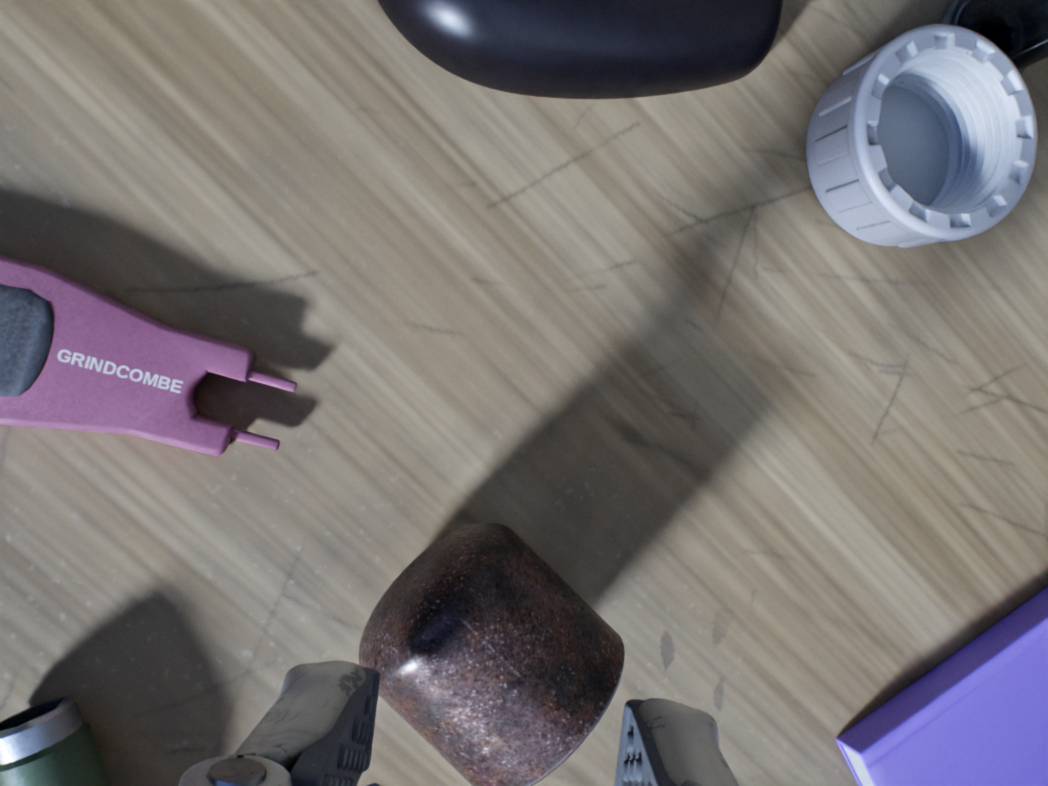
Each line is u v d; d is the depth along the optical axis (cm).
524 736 15.7
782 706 21.2
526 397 19.6
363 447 18.7
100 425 16.8
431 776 19.1
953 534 22.3
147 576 17.7
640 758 12.7
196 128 17.9
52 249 17.3
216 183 18.0
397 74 18.9
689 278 20.5
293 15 18.3
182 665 17.9
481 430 19.4
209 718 18.0
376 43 18.7
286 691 13.0
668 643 20.5
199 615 18.0
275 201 18.3
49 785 15.8
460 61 18.5
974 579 22.4
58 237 17.3
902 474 21.9
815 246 21.3
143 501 17.7
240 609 18.2
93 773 16.4
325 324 18.5
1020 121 19.9
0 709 17.1
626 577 20.2
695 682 20.6
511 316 19.5
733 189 20.8
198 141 17.9
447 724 15.8
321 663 13.9
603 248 20.0
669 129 20.4
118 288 17.6
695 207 20.5
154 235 17.7
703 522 20.6
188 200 17.9
